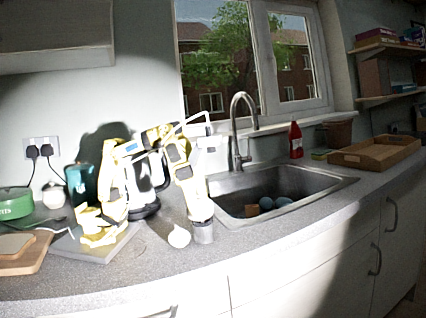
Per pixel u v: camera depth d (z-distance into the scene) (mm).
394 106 1695
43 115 826
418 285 880
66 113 862
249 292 461
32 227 546
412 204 760
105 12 669
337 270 571
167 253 447
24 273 335
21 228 523
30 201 660
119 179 502
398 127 1635
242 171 1013
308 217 528
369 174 720
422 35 1577
